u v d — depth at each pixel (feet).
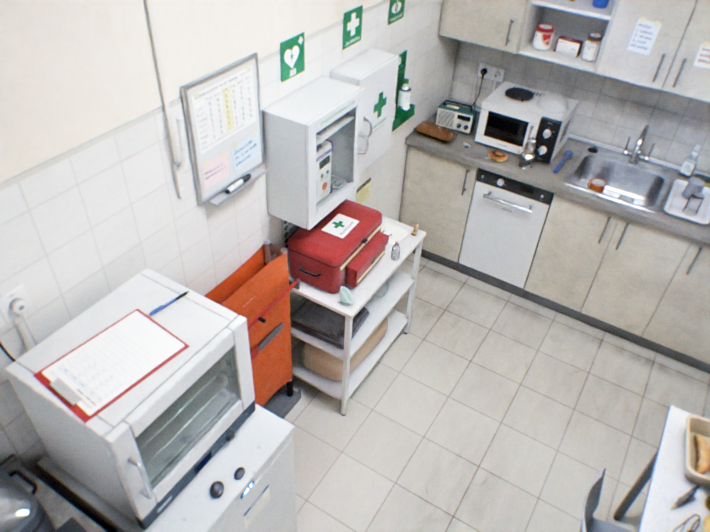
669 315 10.632
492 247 11.903
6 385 5.466
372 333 10.334
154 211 6.274
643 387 10.783
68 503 5.671
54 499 5.694
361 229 8.741
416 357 11.077
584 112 11.318
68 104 4.920
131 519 5.565
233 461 6.161
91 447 4.926
